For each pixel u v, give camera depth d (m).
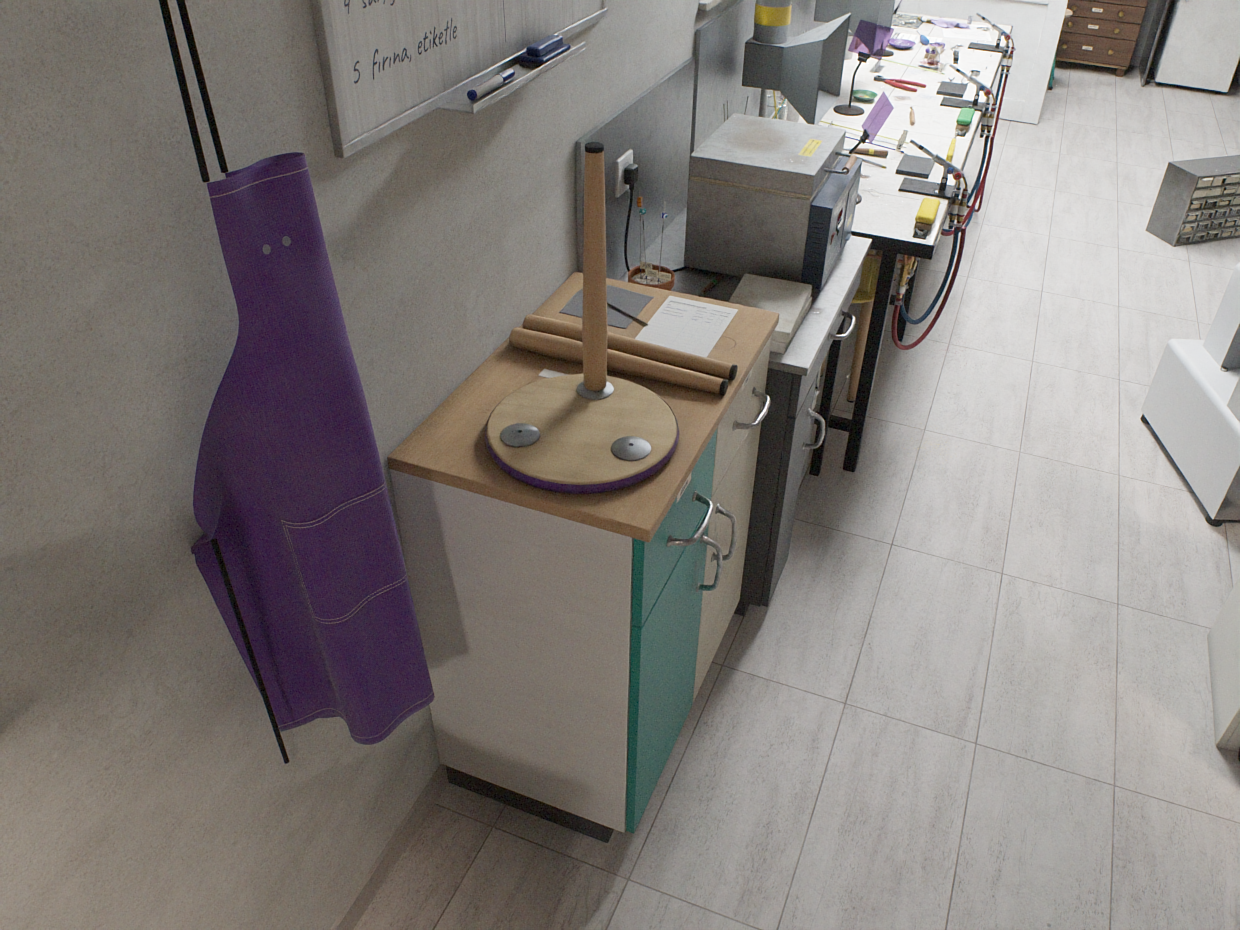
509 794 2.059
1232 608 2.363
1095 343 3.709
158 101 0.984
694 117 2.586
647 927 1.878
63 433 0.977
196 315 1.112
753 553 2.392
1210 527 2.854
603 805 1.923
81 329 0.967
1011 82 5.724
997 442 3.179
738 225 2.264
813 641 2.478
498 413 1.632
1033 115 5.764
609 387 1.688
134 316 1.027
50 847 1.090
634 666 1.642
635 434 1.590
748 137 2.314
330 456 1.223
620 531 1.464
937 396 3.391
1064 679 2.387
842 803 2.104
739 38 2.776
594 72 1.958
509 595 1.658
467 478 1.531
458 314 1.687
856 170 2.351
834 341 2.732
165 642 1.195
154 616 1.166
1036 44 5.557
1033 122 5.786
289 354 1.129
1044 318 3.859
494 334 1.834
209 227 1.096
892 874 1.972
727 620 2.373
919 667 2.414
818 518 2.861
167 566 1.167
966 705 2.320
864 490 2.969
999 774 2.166
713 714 2.291
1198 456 2.926
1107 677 2.393
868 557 2.731
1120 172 5.194
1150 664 2.427
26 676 1.004
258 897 1.534
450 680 1.877
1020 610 2.574
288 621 1.376
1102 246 4.421
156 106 0.984
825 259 2.232
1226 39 6.215
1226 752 2.214
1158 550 2.770
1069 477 3.037
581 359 1.786
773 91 2.988
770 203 2.204
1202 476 2.900
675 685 1.964
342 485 1.254
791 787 2.135
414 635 1.438
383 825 1.900
